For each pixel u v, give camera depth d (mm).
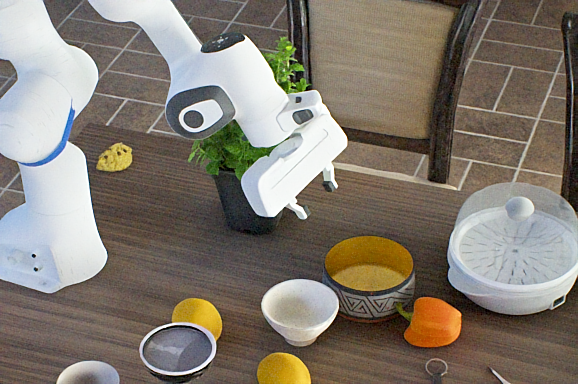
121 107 4368
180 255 2575
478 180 4012
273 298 2386
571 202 3009
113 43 4669
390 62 3117
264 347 2377
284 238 2604
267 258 2560
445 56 3064
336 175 2751
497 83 4403
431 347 2363
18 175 4106
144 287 2508
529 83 4397
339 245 2459
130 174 2776
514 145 4140
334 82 3183
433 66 3090
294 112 2247
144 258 2572
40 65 2338
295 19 3150
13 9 2225
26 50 2264
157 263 2559
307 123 2331
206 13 4803
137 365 2353
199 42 2337
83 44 4671
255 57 2221
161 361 2125
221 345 2384
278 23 4735
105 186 2748
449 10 3036
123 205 2698
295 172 2308
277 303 2392
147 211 2681
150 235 2624
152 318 2443
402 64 3109
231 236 2613
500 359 2335
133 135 2882
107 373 2287
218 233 2622
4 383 2330
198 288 2501
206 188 2732
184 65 2320
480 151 4122
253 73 2216
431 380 2303
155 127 4276
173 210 2681
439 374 2302
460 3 3021
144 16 2248
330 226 2627
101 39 4692
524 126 4214
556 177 4011
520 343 2364
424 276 2506
